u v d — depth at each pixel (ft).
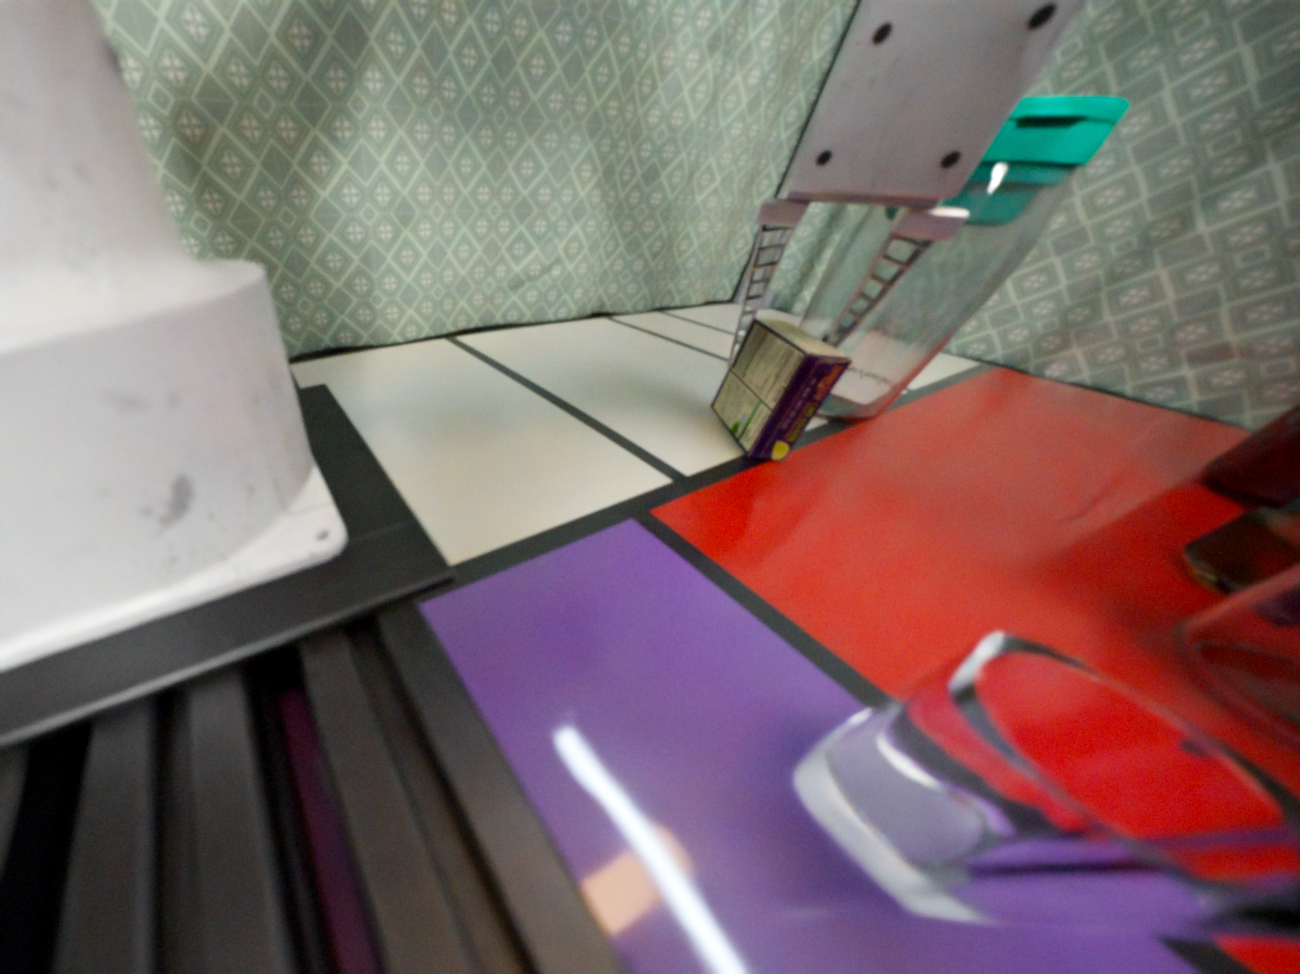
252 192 1.023
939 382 1.250
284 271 1.187
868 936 0.294
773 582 0.584
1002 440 0.940
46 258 0.241
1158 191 1.049
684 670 0.479
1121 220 1.115
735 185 1.647
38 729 0.282
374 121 1.015
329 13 0.864
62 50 0.215
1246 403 1.021
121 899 0.224
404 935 0.215
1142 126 1.027
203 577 0.372
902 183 0.557
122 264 0.276
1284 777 0.364
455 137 1.145
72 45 0.220
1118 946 0.281
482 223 1.356
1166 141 1.012
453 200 1.256
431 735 0.302
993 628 0.514
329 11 0.862
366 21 0.885
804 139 1.616
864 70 0.517
